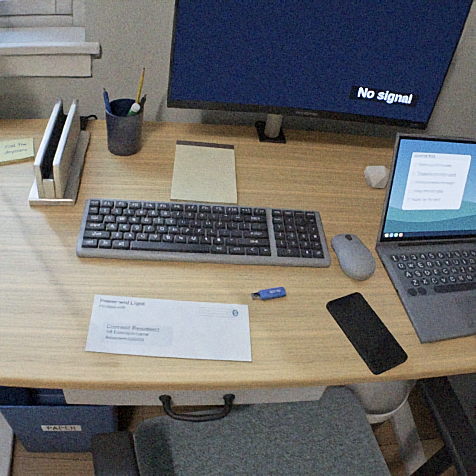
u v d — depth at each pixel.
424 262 0.915
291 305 0.811
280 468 0.863
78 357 0.682
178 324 0.750
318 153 1.148
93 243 0.817
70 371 0.664
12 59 1.015
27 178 0.941
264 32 0.830
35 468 1.215
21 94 1.094
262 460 0.871
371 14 0.821
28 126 1.071
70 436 1.183
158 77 1.119
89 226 0.841
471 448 0.733
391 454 1.404
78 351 0.689
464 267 0.922
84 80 1.097
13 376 0.640
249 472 0.850
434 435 1.464
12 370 0.646
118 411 1.390
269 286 0.834
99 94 1.128
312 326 0.786
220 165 1.045
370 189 1.077
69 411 1.077
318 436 0.922
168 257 0.832
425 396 0.807
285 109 0.948
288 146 1.150
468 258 0.943
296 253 0.871
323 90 0.925
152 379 0.677
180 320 0.755
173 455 0.860
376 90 0.935
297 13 0.810
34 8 1.045
